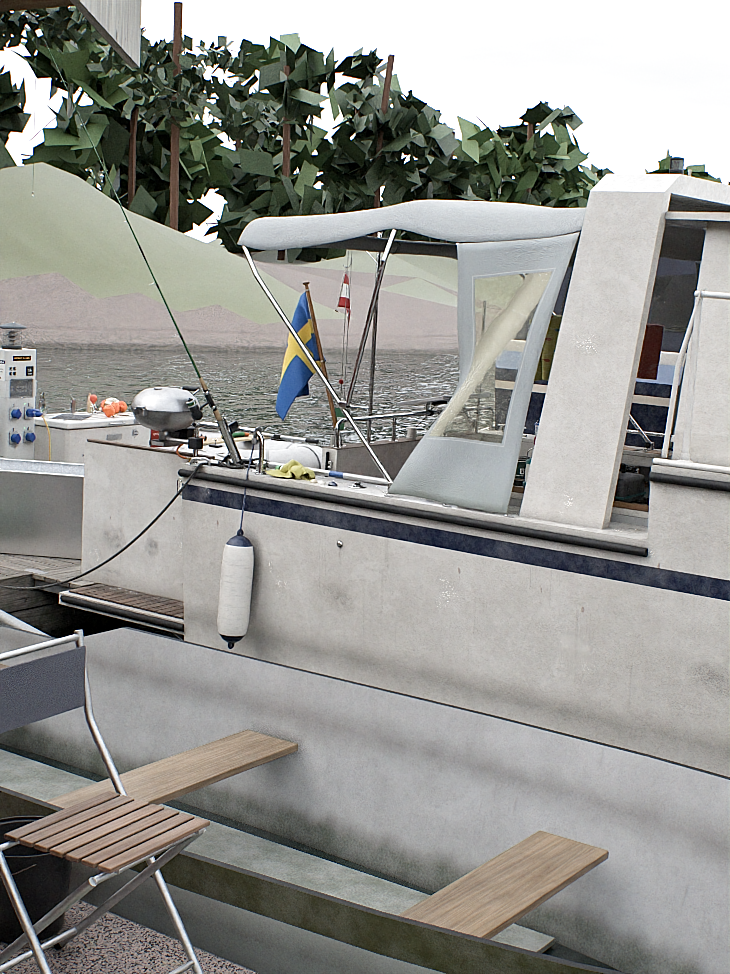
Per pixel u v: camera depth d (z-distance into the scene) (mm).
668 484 5474
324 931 3618
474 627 6119
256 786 5763
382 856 5387
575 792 4943
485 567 6034
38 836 3236
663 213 5618
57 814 3370
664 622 5582
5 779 6043
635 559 5609
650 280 5650
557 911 4908
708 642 5487
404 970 3522
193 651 5969
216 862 3776
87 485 7751
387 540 6329
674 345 9497
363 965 3584
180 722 5999
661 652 5612
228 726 5857
